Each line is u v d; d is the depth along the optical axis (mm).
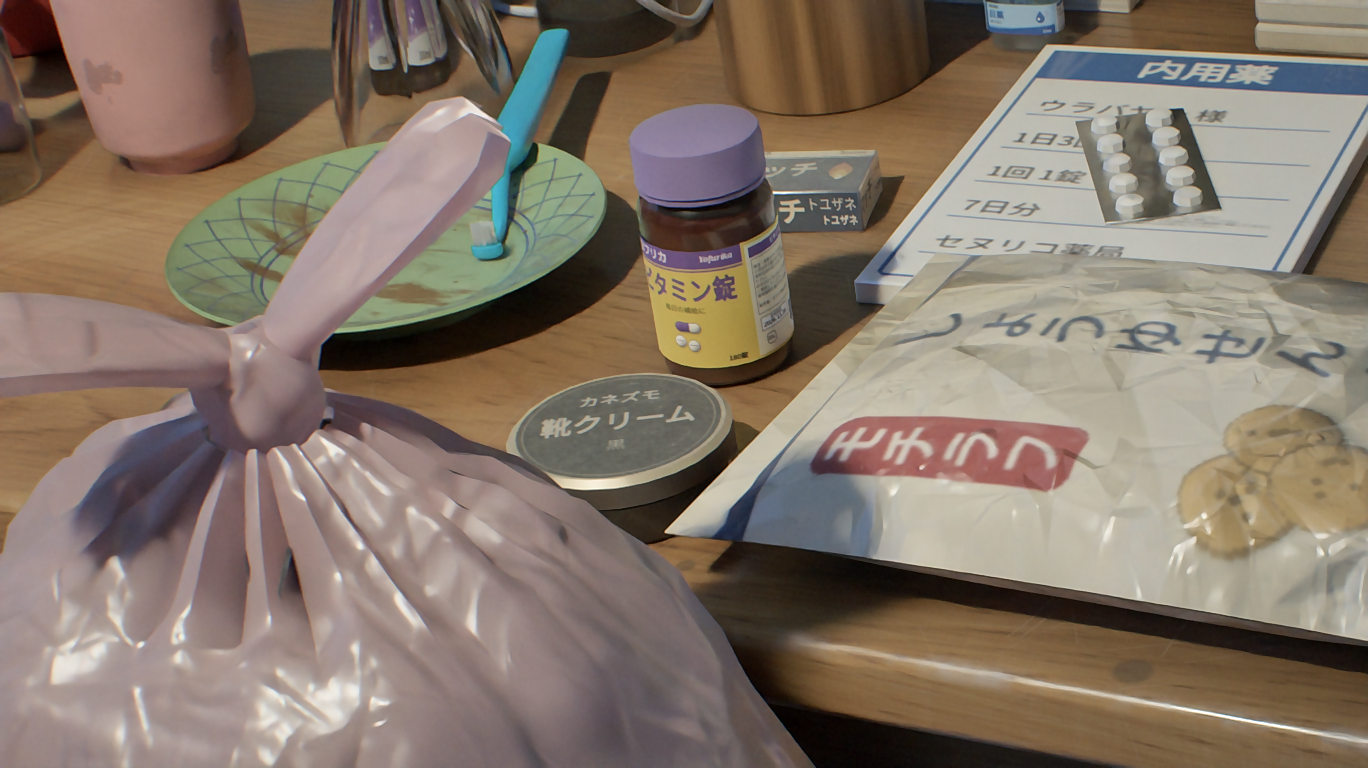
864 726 968
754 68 1198
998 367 910
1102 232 1069
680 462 924
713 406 951
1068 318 928
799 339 1038
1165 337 911
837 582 901
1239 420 867
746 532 889
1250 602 829
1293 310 927
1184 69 1186
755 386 1012
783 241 1105
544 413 957
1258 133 1130
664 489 922
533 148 1144
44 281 1132
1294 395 875
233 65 1193
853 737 973
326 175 1146
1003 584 869
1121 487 853
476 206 1134
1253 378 885
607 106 1228
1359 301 936
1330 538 828
